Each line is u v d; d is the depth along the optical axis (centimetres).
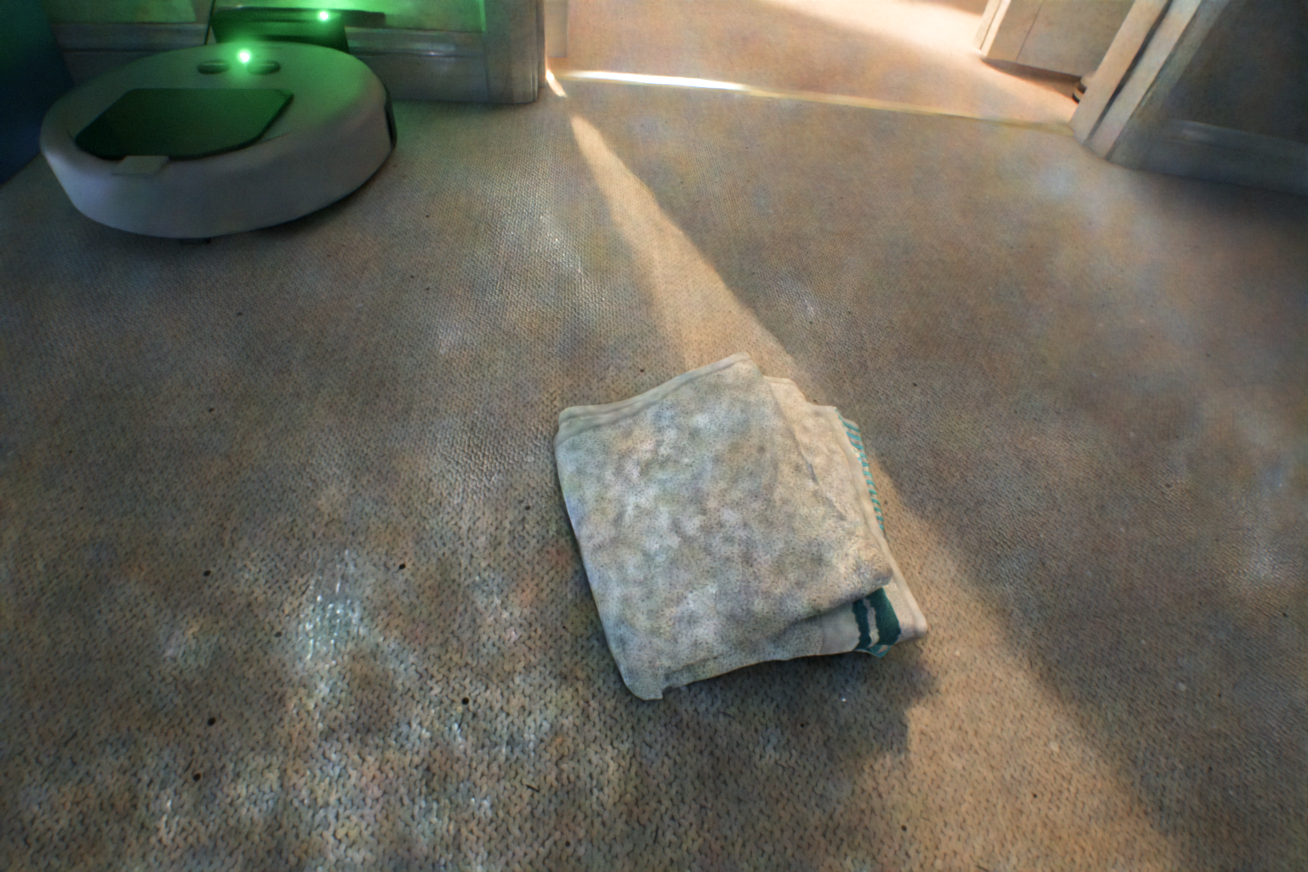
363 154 57.8
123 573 34.4
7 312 46.5
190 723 30.0
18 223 53.9
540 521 40.4
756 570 32.6
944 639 38.3
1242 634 40.9
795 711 34.5
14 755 27.7
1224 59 82.8
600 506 37.5
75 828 26.3
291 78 59.4
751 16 119.4
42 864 25.2
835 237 67.3
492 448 43.7
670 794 31.0
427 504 40.2
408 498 40.3
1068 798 32.8
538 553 38.9
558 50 88.0
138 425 41.2
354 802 28.9
